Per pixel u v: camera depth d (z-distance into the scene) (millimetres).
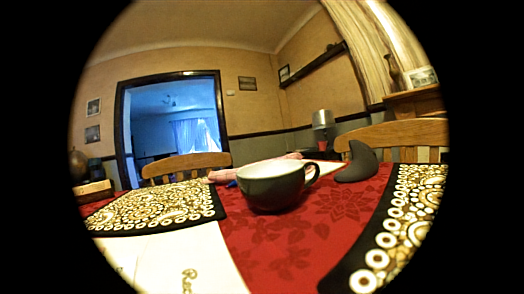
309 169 304
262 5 985
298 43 1490
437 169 73
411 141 196
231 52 1666
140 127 3591
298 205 157
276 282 53
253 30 1435
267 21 1275
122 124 1033
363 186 151
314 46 1273
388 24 313
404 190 89
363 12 411
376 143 302
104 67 767
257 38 1628
